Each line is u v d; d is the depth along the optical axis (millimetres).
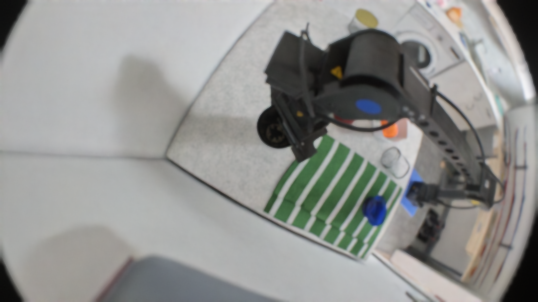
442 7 443
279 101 276
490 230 412
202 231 221
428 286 657
